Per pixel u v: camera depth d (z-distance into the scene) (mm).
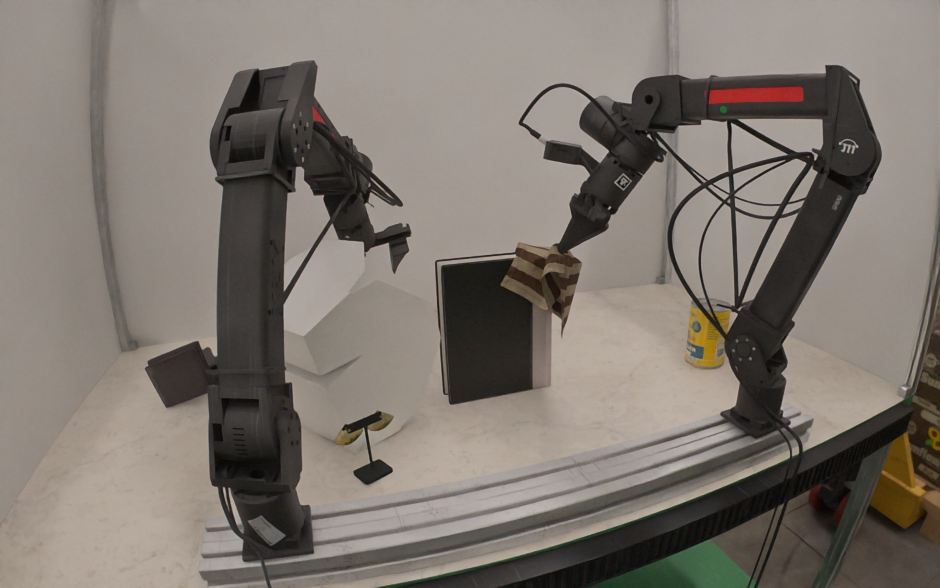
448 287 715
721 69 1098
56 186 630
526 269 748
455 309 728
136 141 827
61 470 499
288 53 909
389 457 632
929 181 673
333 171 624
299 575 404
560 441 676
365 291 596
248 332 390
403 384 680
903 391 734
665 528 508
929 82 626
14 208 493
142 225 883
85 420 632
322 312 561
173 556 411
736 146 1107
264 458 389
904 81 672
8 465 416
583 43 1145
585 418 734
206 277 975
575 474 540
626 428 705
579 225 709
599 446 663
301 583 403
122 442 594
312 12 899
